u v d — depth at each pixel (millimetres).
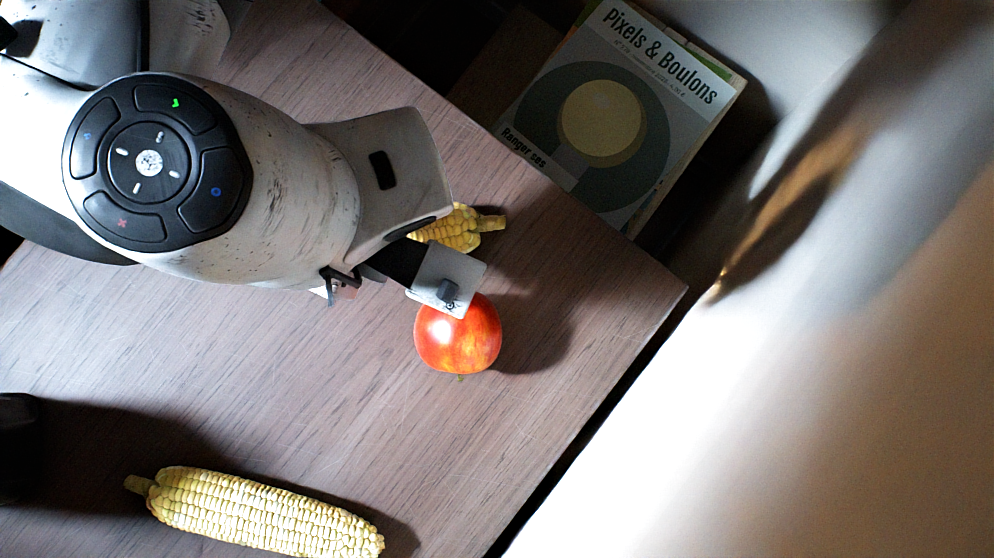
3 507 680
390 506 678
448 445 684
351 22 1187
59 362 695
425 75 1614
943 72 488
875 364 275
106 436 687
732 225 864
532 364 693
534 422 686
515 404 688
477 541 674
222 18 412
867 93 683
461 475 681
